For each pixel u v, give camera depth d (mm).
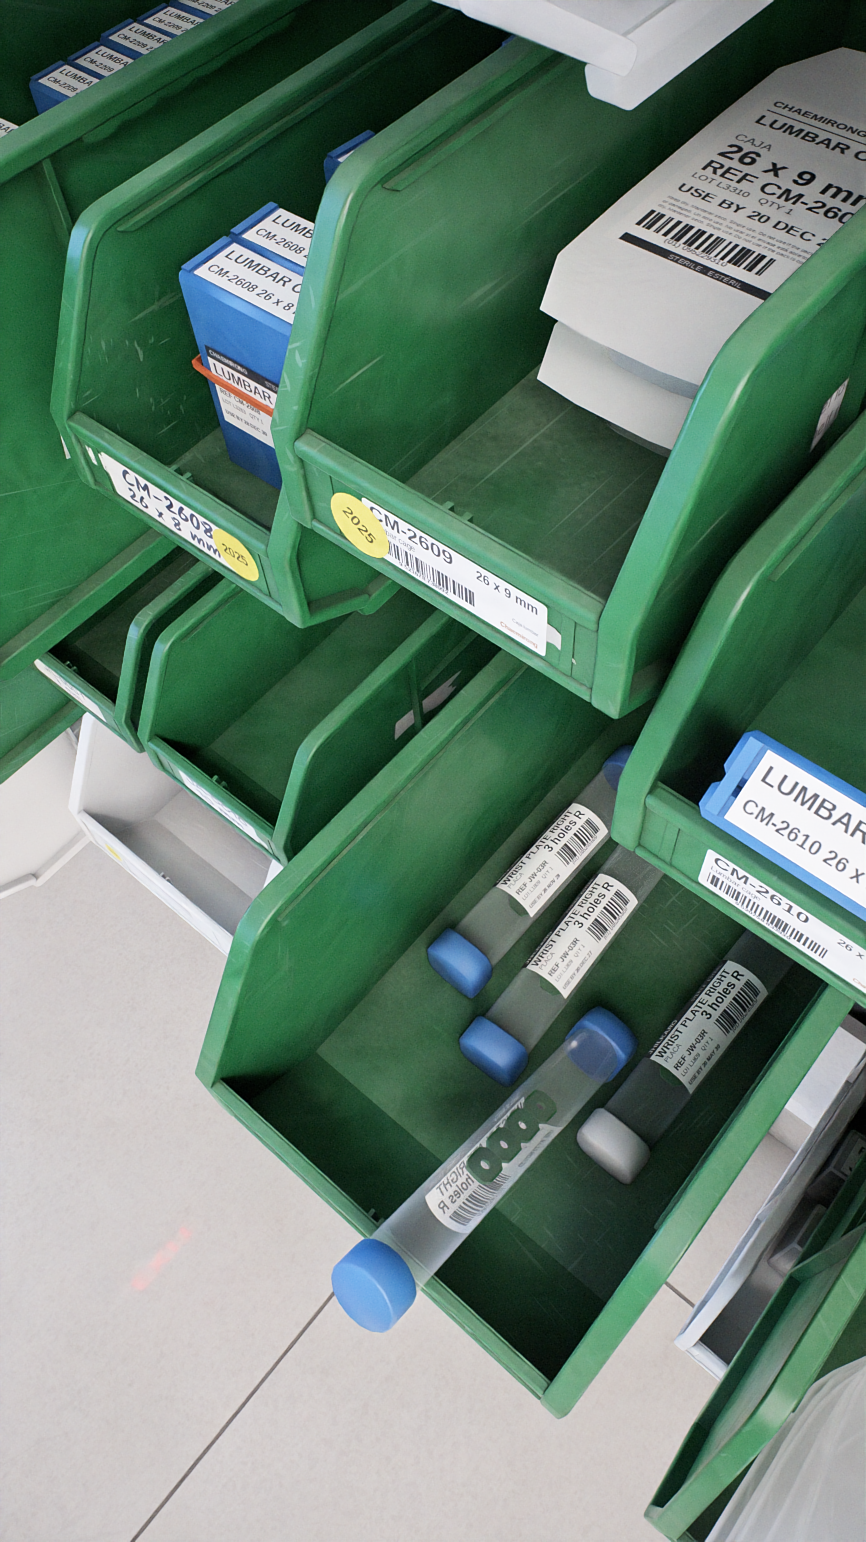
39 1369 1038
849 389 271
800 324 204
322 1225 1096
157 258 341
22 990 1240
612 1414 1001
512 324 311
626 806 276
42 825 973
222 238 332
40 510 426
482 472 313
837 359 255
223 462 393
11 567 430
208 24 368
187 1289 1070
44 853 997
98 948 1263
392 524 261
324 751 518
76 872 1316
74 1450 1003
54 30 525
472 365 307
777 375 228
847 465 252
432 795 519
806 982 595
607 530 299
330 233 239
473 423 323
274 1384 1024
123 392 360
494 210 276
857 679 331
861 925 247
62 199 355
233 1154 1136
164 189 330
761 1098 403
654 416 290
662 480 213
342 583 351
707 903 622
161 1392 1024
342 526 278
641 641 255
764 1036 581
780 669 315
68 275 326
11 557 428
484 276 288
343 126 371
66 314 332
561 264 289
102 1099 1171
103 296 334
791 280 208
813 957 269
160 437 383
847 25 371
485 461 315
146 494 348
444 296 280
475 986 579
